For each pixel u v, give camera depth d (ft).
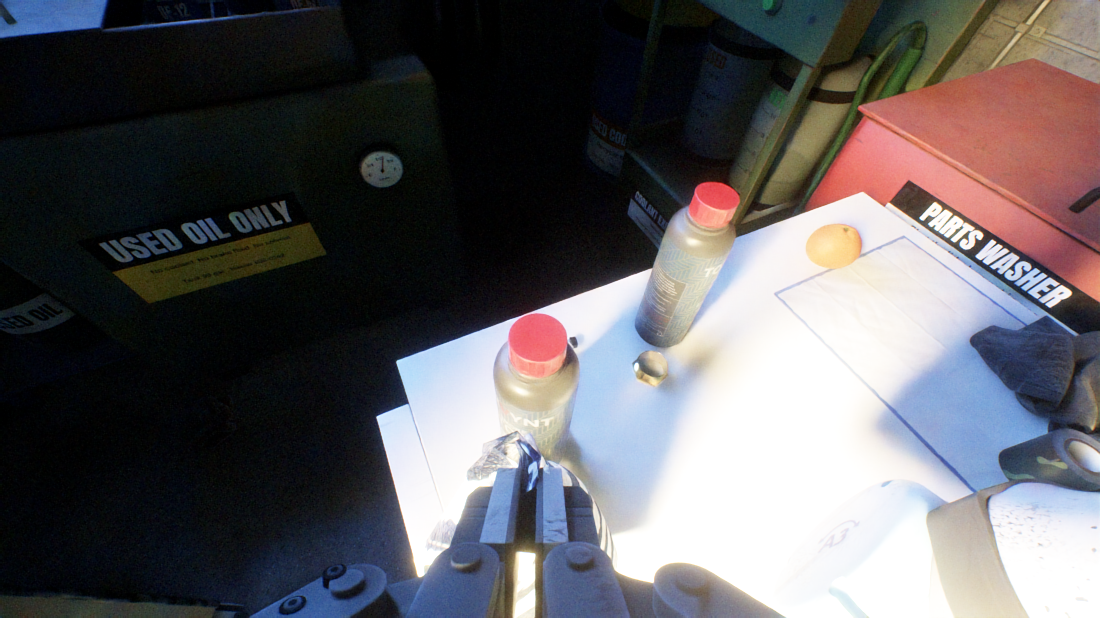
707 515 1.159
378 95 2.920
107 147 2.465
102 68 2.264
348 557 3.456
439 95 4.912
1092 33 2.616
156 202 2.788
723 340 1.511
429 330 4.815
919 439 1.321
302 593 0.219
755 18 2.620
